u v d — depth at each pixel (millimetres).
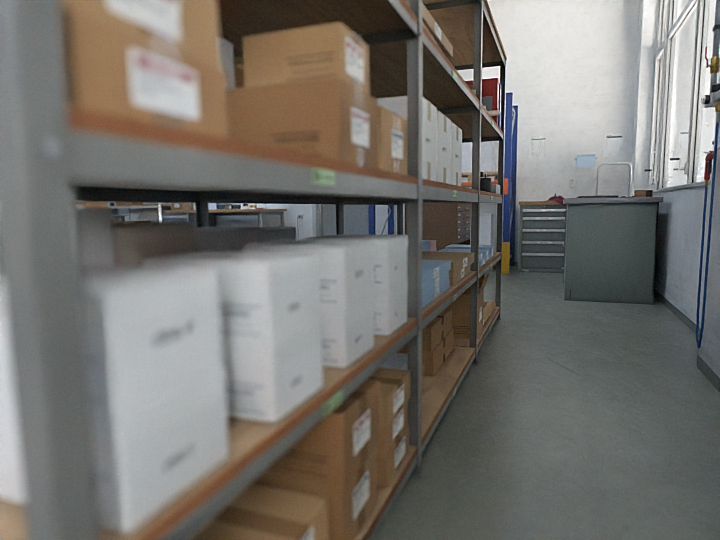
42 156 402
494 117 3387
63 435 427
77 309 436
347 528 1110
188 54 590
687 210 3627
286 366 819
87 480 451
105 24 471
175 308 580
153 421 548
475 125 2572
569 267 4479
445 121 1895
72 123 432
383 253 1309
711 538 1273
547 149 6888
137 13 517
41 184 402
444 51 1869
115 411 510
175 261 824
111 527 535
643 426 1923
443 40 1790
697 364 2616
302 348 859
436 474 1595
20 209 396
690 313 3449
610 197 4332
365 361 1125
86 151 444
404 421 1519
